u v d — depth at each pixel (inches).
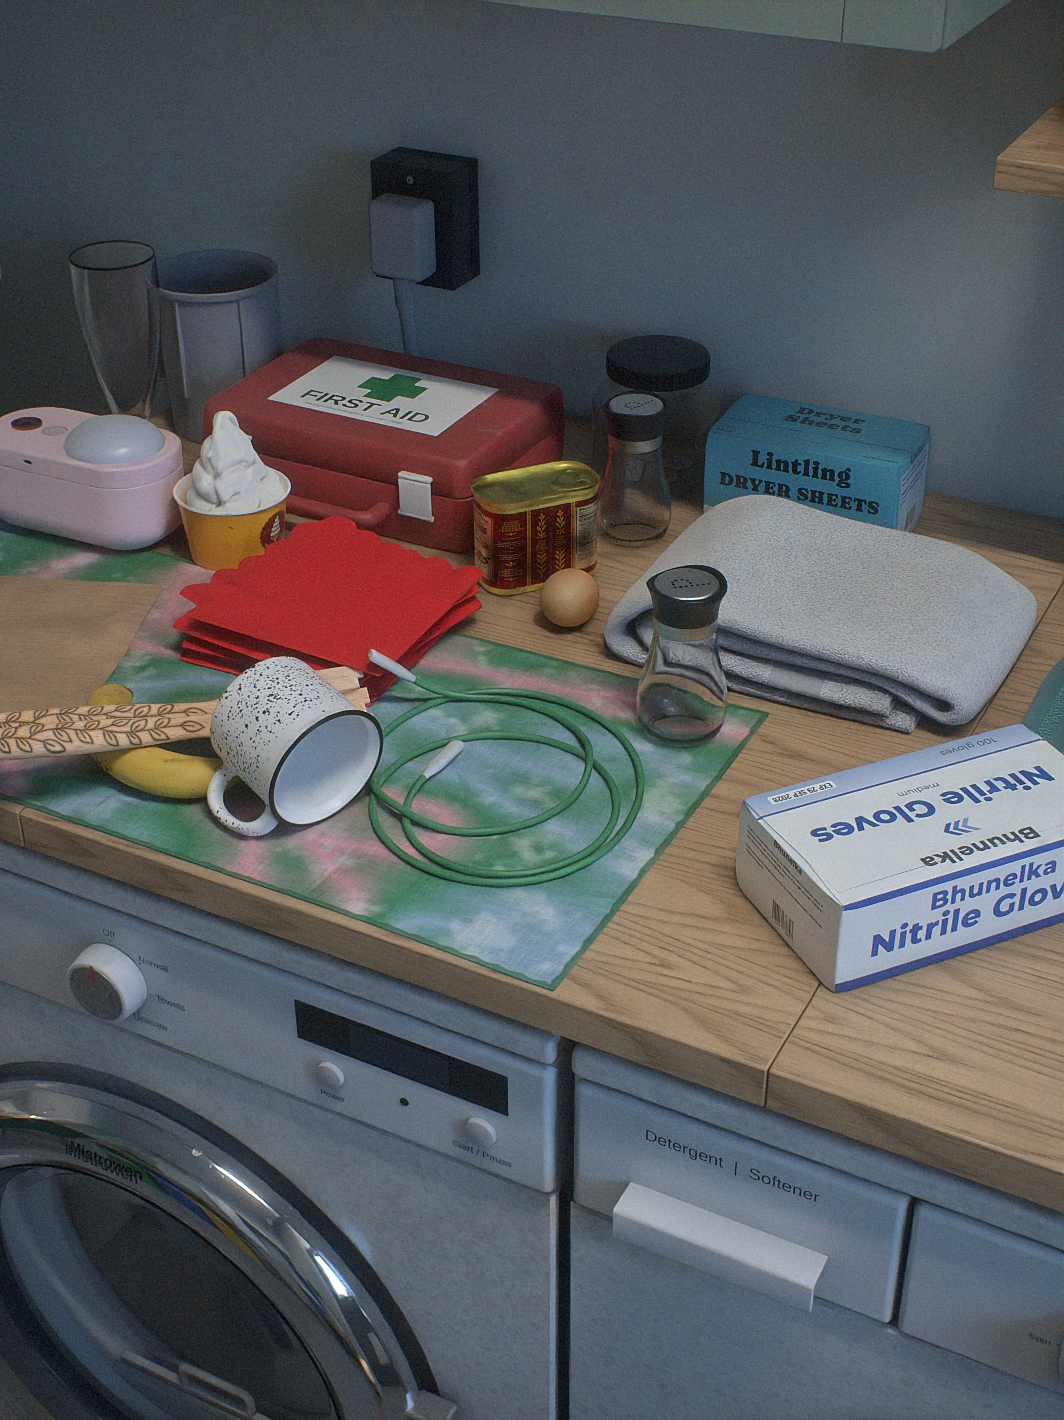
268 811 49.26
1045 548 63.10
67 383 83.99
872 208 62.85
